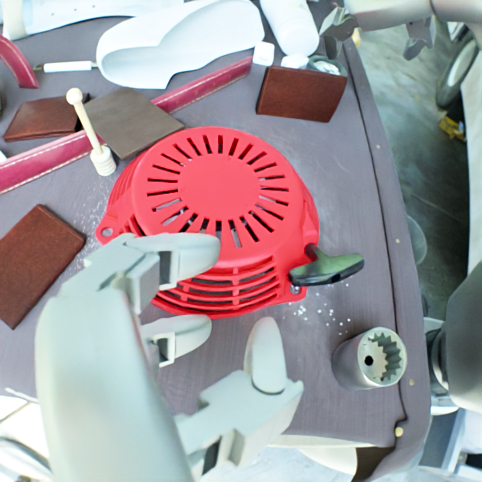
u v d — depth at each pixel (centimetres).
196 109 37.2
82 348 8.2
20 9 36.5
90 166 30.7
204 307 23.6
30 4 42.1
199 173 25.9
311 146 37.0
